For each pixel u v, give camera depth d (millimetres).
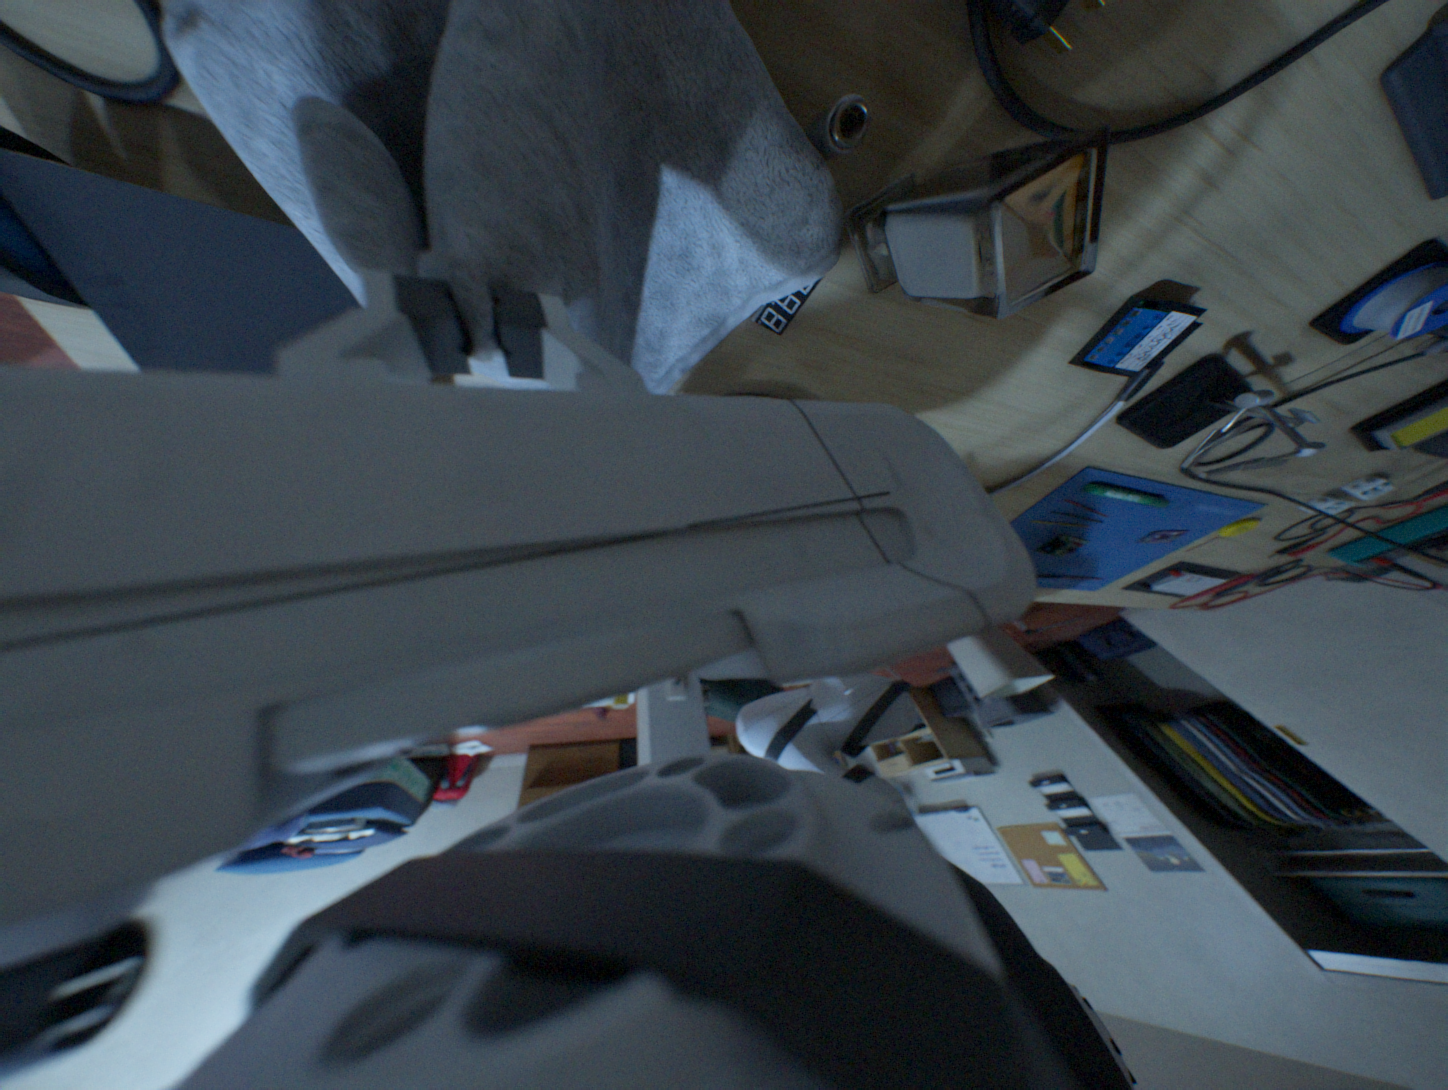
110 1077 2086
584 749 3643
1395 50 177
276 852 2633
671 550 64
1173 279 247
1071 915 2672
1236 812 2245
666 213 173
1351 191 220
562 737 3532
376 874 2933
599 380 81
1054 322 260
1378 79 184
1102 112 181
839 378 272
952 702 3443
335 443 52
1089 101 177
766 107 138
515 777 3665
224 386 50
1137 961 2359
